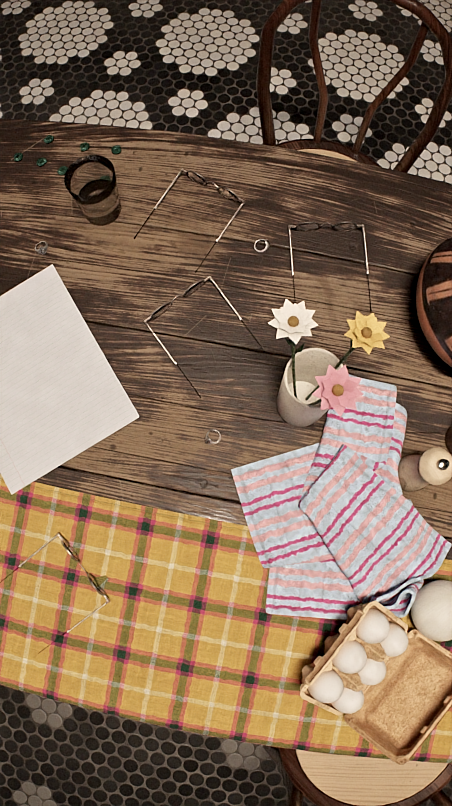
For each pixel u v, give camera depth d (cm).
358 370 82.1
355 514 74.7
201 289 84.3
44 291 84.3
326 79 179.9
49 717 142.2
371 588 74.7
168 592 76.1
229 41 183.4
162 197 86.0
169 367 82.1
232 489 78.9
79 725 141.9
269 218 86.5
